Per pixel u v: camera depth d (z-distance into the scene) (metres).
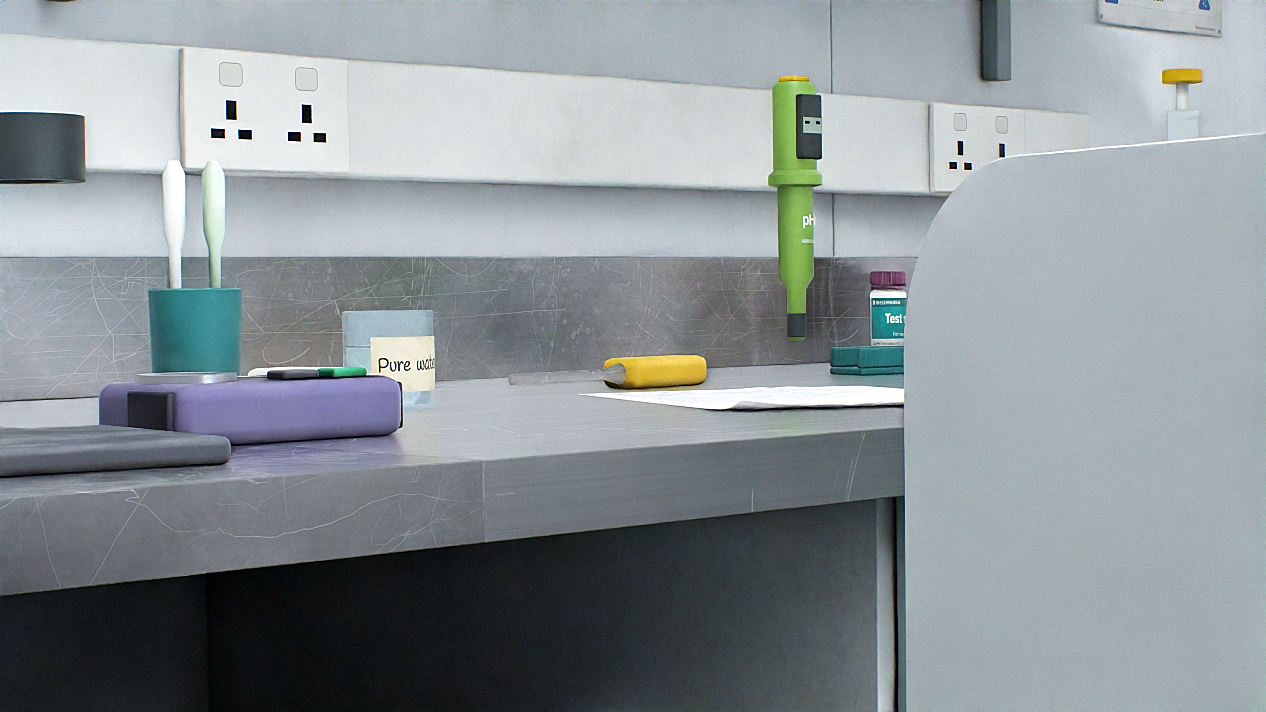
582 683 1.420
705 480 1.099
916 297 0.527
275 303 1.756
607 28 2.015
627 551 1.388
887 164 2.208
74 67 1.600
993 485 0.502
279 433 1.125
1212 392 0.439
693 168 2.025
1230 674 0.436
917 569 0.529
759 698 1.314
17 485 0.895
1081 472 0.475
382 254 1.847
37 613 1.614
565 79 1.919
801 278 1.795
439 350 1.868
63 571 0.861
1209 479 0.440
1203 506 0.442
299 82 1.723
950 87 2.347
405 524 0.974
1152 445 0.455
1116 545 0.465
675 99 2.008
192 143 1.658
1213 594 0.440
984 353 0.504
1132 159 0.458
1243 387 0.431
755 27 2.145
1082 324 0.473
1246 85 2.738
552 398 1.552
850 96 2.171
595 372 1.660
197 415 1.092
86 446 0.952
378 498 0.964
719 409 1.387
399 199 1.858
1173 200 0.447
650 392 1.604
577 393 1.621
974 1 2.373
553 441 1.116
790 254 1.794
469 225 1.909
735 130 2.061
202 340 1.382
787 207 1.794
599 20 2.008
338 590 1.595
